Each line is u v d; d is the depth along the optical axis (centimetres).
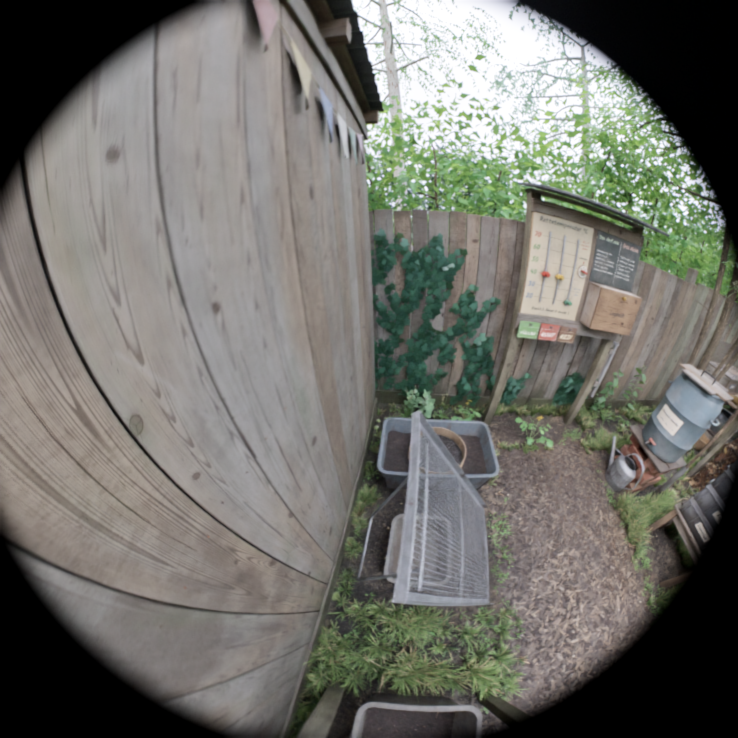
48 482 5.5
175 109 9.8
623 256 73.6
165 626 9.7
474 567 65.6
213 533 22.0
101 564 7.2
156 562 12.6
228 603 20.5
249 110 19.0
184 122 11.6
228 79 12.9
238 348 29.4
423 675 36.0
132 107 6.1
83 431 9.2
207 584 18.2
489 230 114.2
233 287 27.0
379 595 77.5
